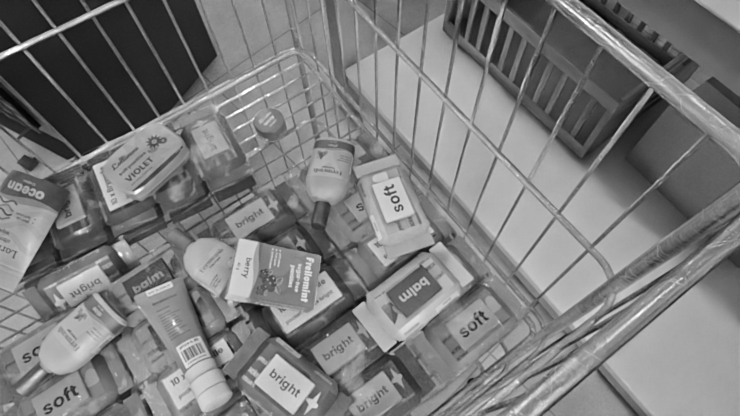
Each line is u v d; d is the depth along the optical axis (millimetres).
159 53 1072
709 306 817
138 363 470
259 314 488
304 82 749
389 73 1029
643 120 972
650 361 782
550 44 835
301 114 1197
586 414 908
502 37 1047
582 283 836
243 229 512
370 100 1012
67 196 516
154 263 498
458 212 1082
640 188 910
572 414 909
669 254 294
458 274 474
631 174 922
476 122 975
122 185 513
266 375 426
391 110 990
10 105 871
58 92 893
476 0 923
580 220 885
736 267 844
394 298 453
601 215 888
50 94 881
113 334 455
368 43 1287
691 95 241
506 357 506
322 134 1172
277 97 1219
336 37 966
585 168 929
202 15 1337
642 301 200
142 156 527
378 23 1316
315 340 470
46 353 438
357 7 490
